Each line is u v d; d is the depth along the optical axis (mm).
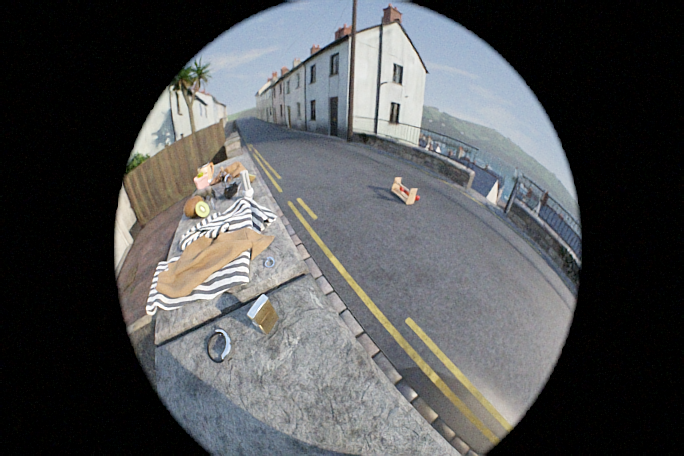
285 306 259
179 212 2433
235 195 557
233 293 264
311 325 240
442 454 89
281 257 336
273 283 298
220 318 230
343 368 196
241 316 235
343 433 130
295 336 225
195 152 2622
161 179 2191
